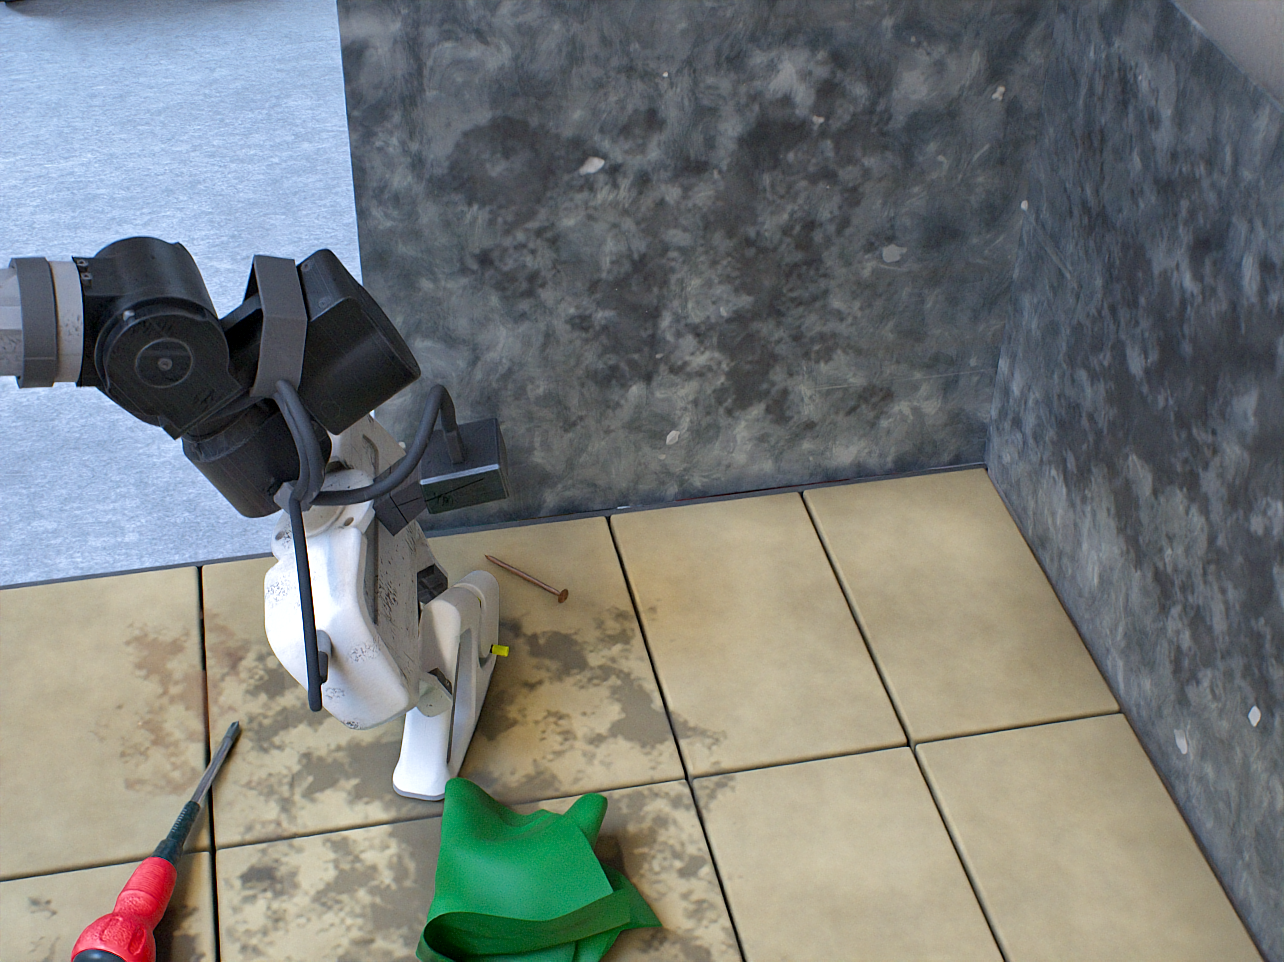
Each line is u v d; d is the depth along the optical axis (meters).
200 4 3.730
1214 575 0.934
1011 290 1.152
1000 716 1.053
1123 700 1.061
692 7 0.990
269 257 0.890
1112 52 0.975
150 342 0.825
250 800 0.996
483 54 0.981
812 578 1.143
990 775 1.019
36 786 1.000
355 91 0.979
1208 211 0.894
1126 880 0.963
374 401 0.902
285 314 0.859
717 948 0.926
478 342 1.095
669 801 1.000
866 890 0.957
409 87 0.984
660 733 1.038
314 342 0.873
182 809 0.973
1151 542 1.000
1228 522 0.913
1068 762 1.027
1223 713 0.942
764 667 1.082
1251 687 0.909
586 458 1.167
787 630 1.106
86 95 3.420
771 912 0.945
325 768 1.014
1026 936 0.935
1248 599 0.901
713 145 1.045
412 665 0.925
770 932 0.935
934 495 1.207
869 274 1.124
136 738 1.029
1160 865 0.971
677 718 1.049
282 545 0.951
